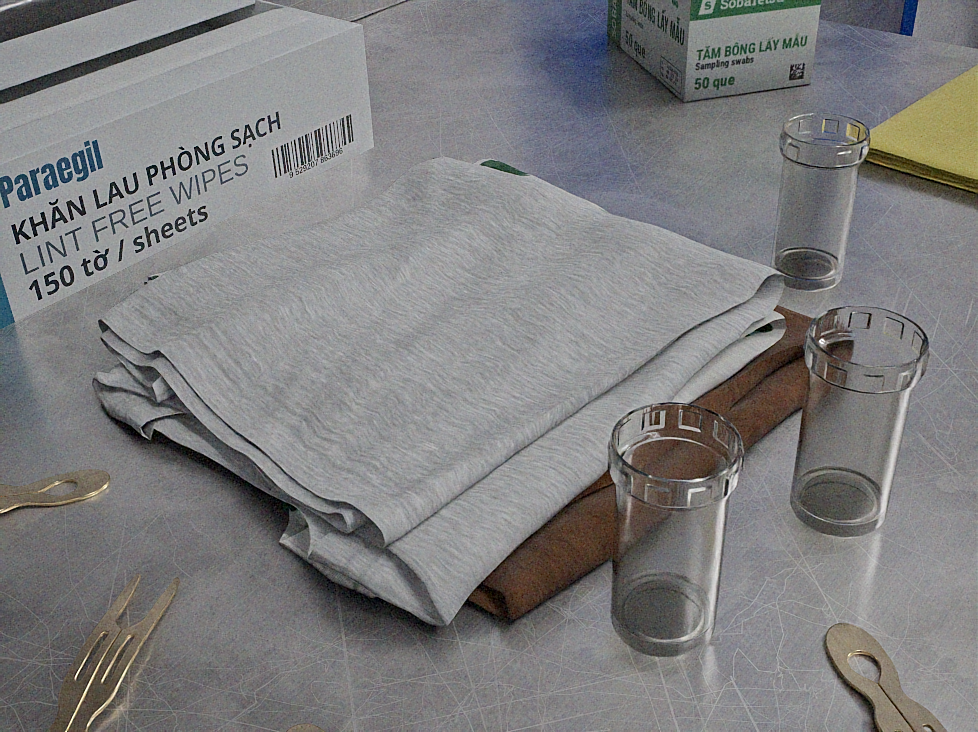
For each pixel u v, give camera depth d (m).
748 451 0.427
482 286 0.475
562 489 0.374
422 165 0.552
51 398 0.468
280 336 0.449
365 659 0.350
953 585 0.368
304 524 0.392
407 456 0.385
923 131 0.636
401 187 0.545
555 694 0.337
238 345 0.445
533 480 0.373
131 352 0.465
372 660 0.350
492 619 0.362
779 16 0.691
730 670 0.342
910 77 0.728
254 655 0.353
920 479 0.411
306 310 0.457
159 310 0.479
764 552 0.383
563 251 0.485
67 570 0.386
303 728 0.328
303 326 0.453
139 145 0.538
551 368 0.417
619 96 0.716
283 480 0.395
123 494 0.417
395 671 0.346
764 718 0.328
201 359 0.441
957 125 0.643
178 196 0.566
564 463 0.379
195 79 0.563
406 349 0.432
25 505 0.414
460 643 0.354
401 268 0.481
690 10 0.673
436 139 0.670
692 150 0.647
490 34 0.820
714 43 0.689
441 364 0.423
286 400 0.426
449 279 0.481
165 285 0.490
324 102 0.622
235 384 0.438
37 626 0.365
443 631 0.358
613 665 0.345
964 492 0.404
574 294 0.447
